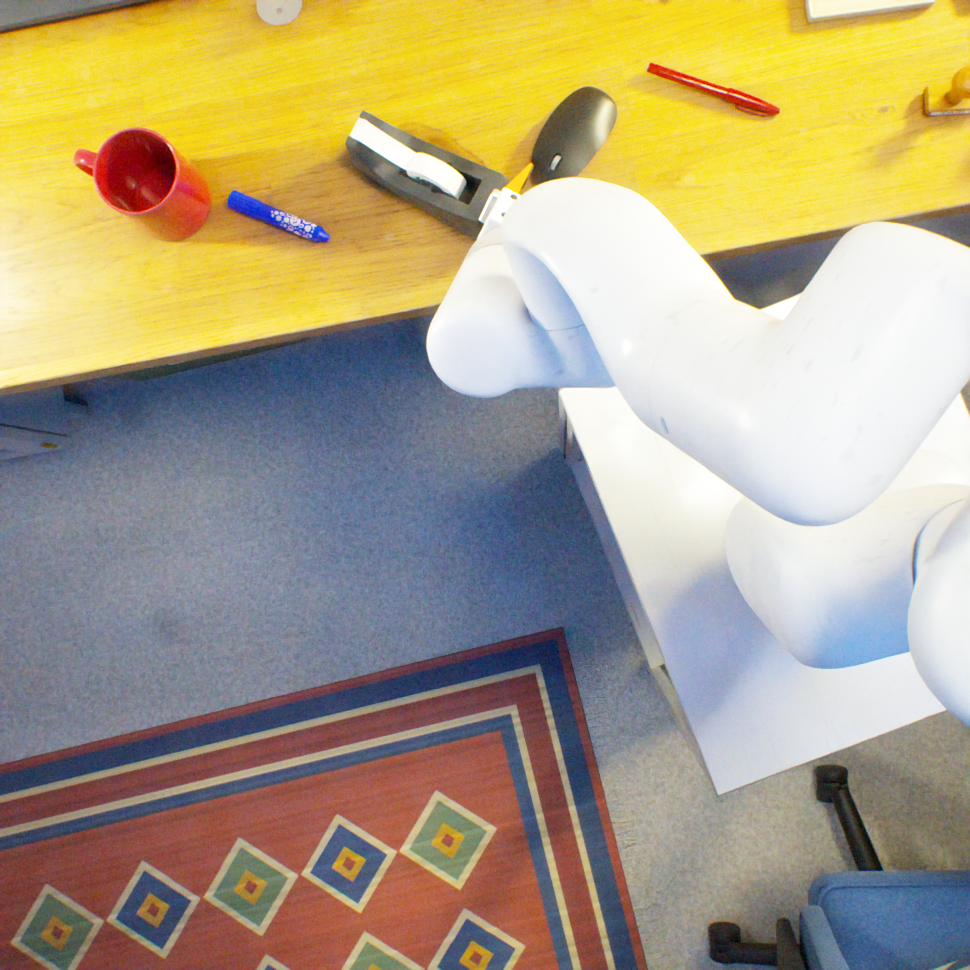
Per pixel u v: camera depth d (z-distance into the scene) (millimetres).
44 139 1118
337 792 1834
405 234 1089
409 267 1088
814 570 635
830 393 476
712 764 1042
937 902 1323
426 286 1086
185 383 1879
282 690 1850
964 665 457
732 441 507
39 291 1113
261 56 1105
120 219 1110
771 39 1070
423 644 1836
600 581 1819
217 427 1873
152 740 1859
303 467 1860
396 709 1832
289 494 1860
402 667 1834
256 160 1102
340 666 1845
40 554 1887
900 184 1057
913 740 1776
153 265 1106
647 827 1801
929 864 1768
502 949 1807
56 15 1088
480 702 1823
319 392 1863
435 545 1840
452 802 1821
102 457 1885
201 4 1111
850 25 1065
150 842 1854
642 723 1807
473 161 1087
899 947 1321
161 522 1874
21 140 1120
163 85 1111
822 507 492
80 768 1866
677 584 1050
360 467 1853
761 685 1041
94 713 1871
